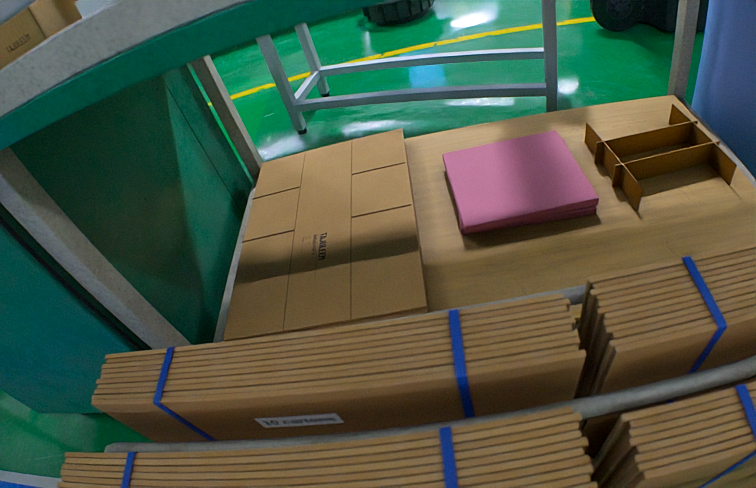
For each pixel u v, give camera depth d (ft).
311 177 3.551
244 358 1.552
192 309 2.974
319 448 1.274
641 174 2.867
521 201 2.868
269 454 1.296
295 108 5.289
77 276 1.835
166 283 2.727
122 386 1.600
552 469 1.071
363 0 0.956
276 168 3.774
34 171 1.757
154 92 2.842
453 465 1.141
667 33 5.434
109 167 2.317
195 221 3.204
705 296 1.244
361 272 2.768
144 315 2.154
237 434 1.738
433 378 1.331
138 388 1.570
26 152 1.711
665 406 1.084
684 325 1.218
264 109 6.425
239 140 3.806
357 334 1.508
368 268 2.776
